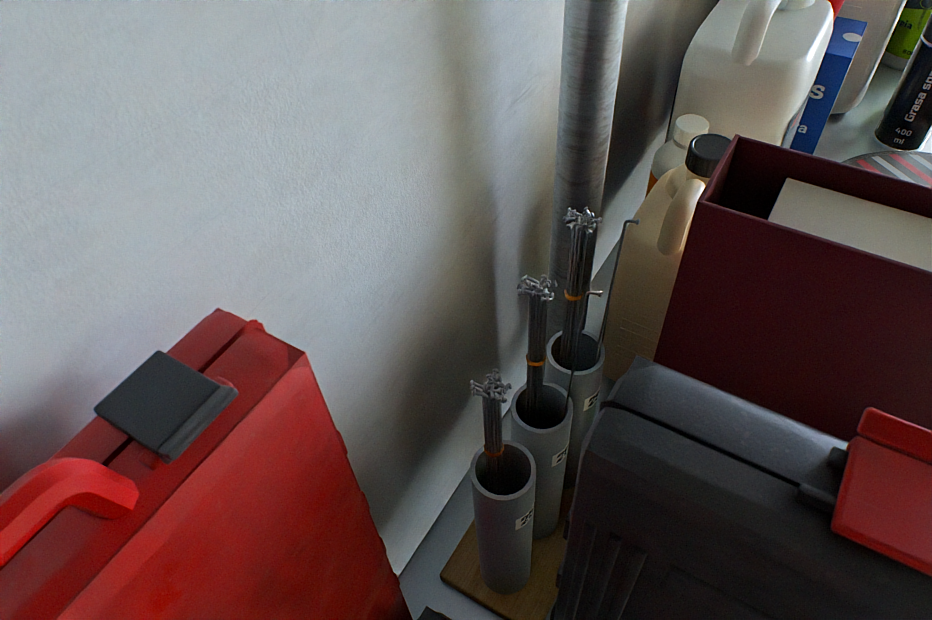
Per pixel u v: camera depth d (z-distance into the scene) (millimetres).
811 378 400
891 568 182
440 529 571
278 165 309
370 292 426
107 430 224
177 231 272
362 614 399
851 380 384
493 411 346
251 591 271
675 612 259
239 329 255
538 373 397
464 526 572
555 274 602
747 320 396
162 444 209
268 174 306
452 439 679
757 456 206
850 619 194
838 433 420
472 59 428
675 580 235
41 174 215
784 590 202
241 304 323
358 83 338
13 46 193
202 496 219
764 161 395
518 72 494
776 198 407
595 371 446
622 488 213
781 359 402
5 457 241
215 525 232
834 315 360
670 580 238
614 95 467
